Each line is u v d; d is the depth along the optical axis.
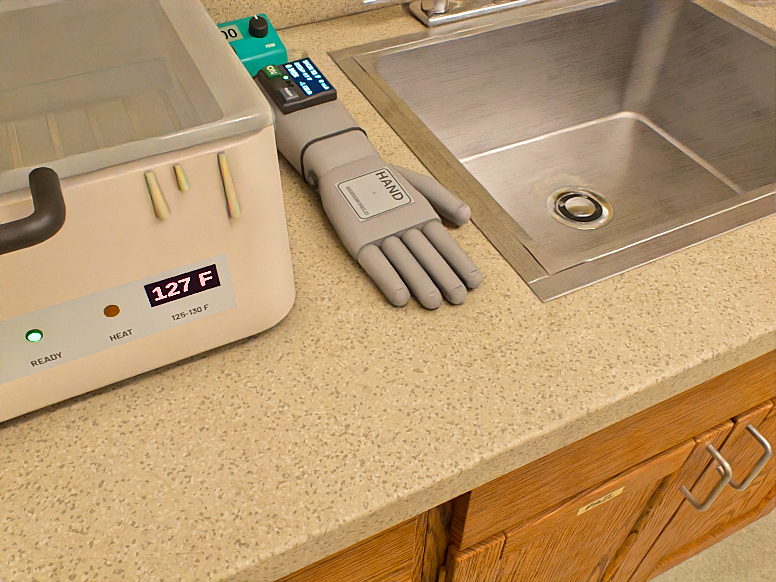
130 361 0.457
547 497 0.637
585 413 0.468
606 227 0.867
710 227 0.595
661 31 0.958
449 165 0.656
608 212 0.885
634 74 1.004
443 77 0.862
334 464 0.439
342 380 0.485
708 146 0.946
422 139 0.685
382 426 0.459
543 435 0.459
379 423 0.460
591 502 0.711
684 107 0.965
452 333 0.515
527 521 0.676
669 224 0.598
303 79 0.644
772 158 0.863
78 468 0.437
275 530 0.409
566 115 0.999
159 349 0.461
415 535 0.612
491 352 0.502
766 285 0.550
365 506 0.420
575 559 0.877
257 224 0.428
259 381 0.484
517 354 0.501
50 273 0.384
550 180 0.933
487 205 0.615
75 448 0.447
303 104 0.629
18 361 0.415
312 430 0.456
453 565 0.662
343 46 0.822
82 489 0.427
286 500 0.422
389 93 0.745
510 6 0.886
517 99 0.939
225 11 0.804
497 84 0.907
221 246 0.425
